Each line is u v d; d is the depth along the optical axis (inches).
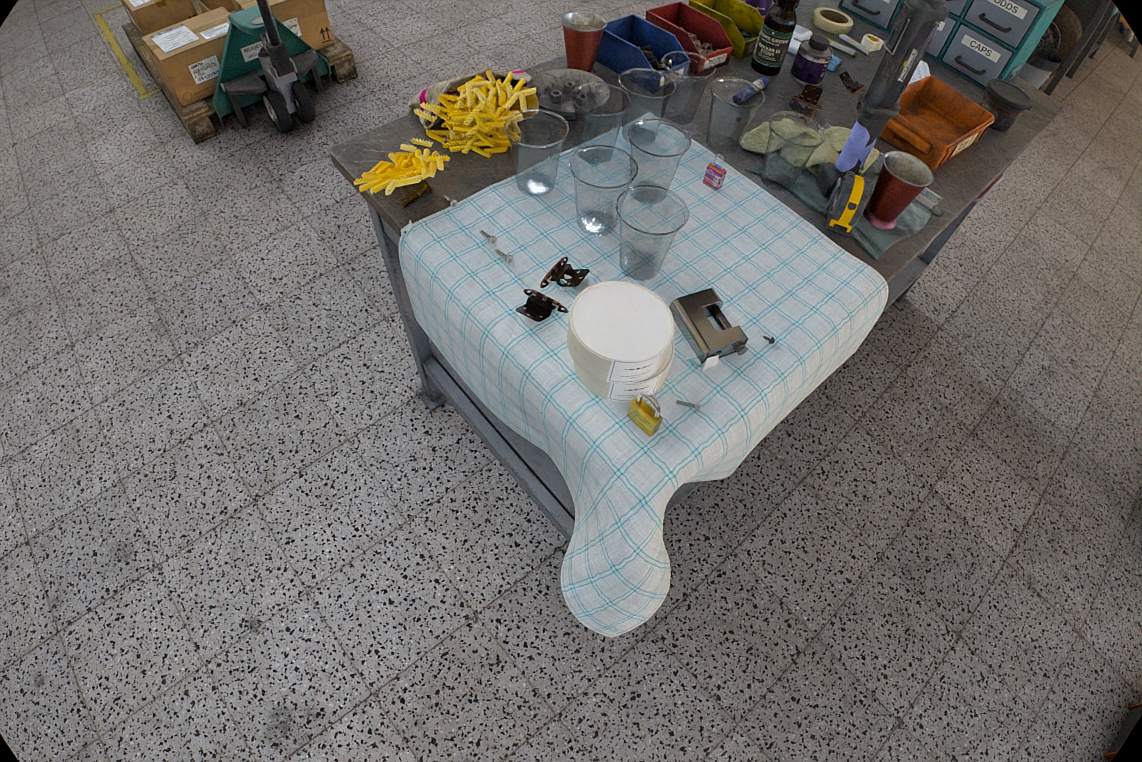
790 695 49.44
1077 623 53.39
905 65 28.01
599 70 42.70
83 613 48.44
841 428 65.00
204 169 82.85
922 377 69.72
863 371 69.56
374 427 61.54
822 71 42.97
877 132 32.00
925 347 72.40
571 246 32.11
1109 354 74.66
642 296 26.16
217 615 49.86
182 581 51.17
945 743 47.12
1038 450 64.93
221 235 75.41
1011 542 58.27
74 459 56.66
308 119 87.25
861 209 32.05
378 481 58.34
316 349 66.35
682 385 27.71
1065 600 54.76
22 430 57.87
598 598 27.83
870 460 62.97
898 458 63.30
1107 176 101.83
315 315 68.95
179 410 60.88
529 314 28.78
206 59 79.97
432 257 31.07
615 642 51.48
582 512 30.29
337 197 80.32
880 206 34.00
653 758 46.24
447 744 45.91
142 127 88.57
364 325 68.57
